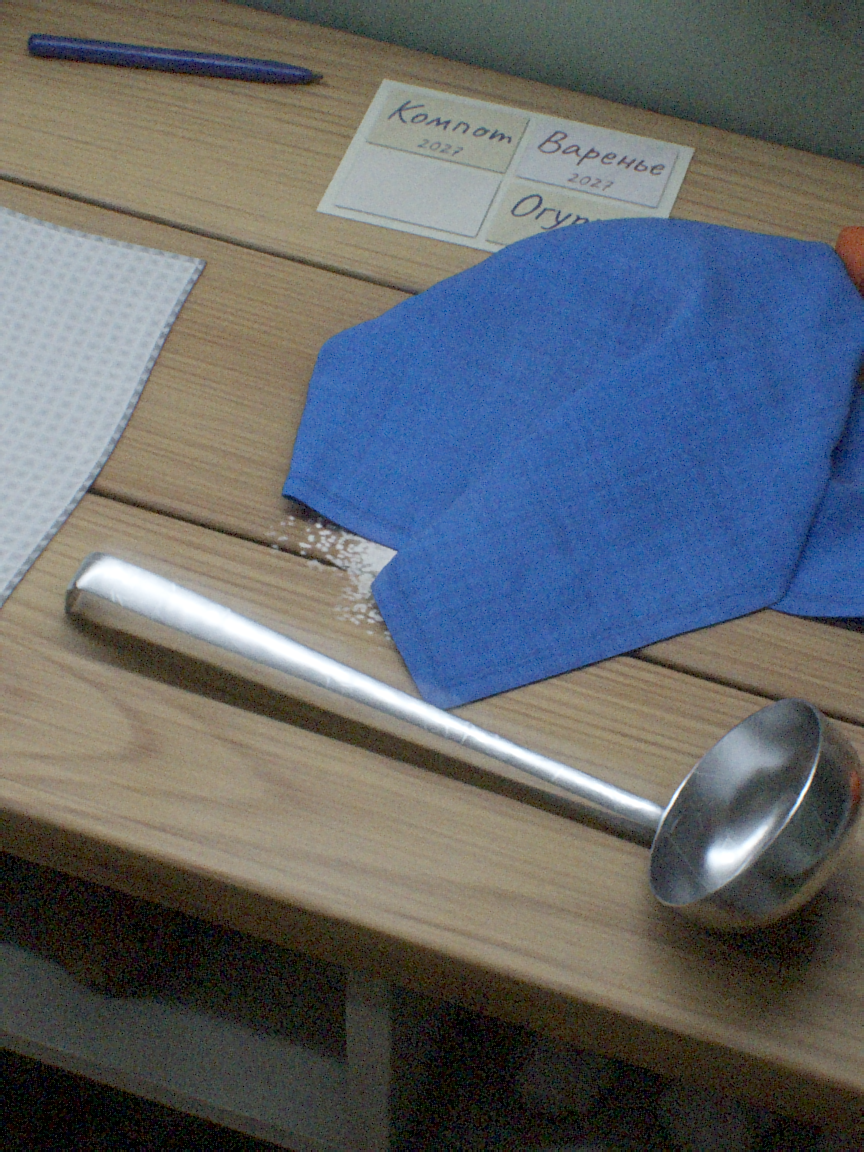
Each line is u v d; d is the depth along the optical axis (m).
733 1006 0.984
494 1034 1.242
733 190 1.261
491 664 1.080
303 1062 1.231
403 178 1.260
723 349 1.132
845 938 1.003
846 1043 0.975
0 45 1.317
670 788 1.045
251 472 1.144
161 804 1.036
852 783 0.962
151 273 1.217
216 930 1.275
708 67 1.270
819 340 1.149
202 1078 1.225
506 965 0.994
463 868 1.020
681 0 1.248
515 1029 1.217
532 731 1.061
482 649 1.084
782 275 1.168
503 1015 1.013
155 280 1.214
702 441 1.119
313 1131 1.209
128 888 1.045
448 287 1.188
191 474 1.143
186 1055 1.233
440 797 1.040
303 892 1.012
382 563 1.113
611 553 1.112
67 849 1.040
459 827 1.032
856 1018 0.982
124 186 1.255
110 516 1.128
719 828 1.029
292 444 1.155
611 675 1.079
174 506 1.132
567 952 0.997
